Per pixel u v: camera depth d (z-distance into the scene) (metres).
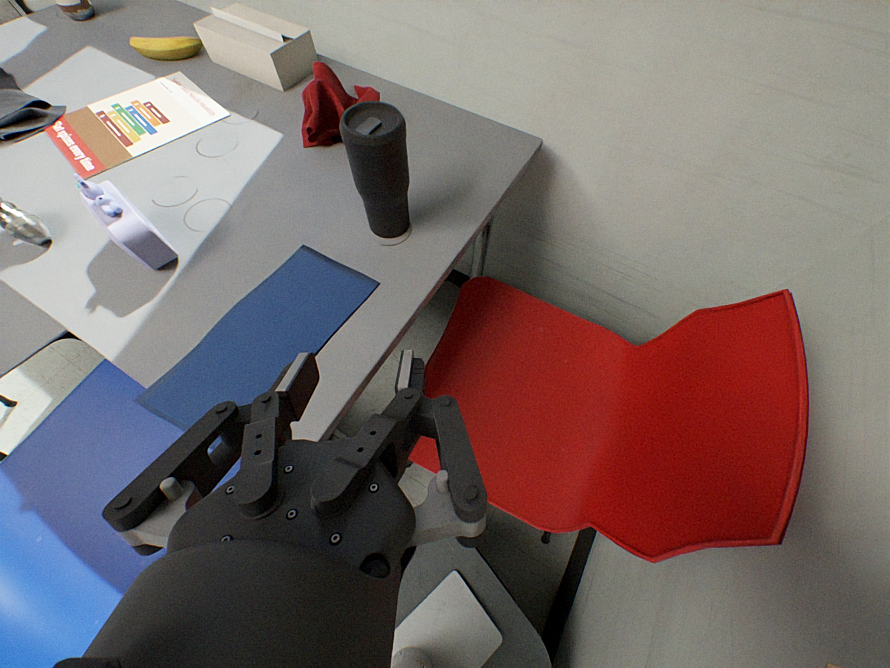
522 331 0.807
